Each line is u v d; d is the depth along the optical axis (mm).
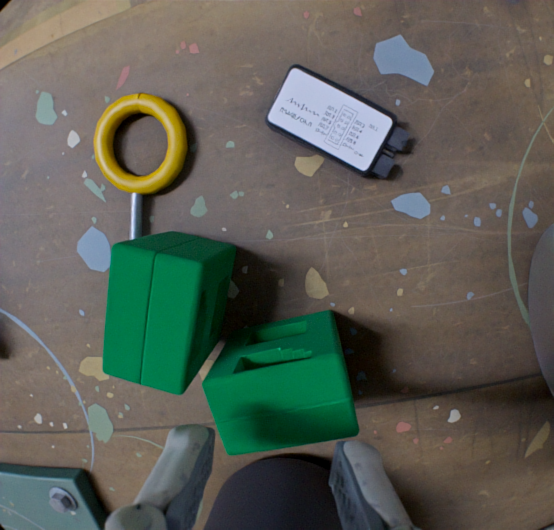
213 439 94
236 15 135
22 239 165
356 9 130
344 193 146
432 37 129
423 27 129
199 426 95
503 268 146
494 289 149
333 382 110
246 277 158
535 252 134
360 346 160
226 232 155
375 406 166
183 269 107
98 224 160
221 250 134
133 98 138
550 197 138
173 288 109
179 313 110
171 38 139
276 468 161
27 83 148
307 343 124
